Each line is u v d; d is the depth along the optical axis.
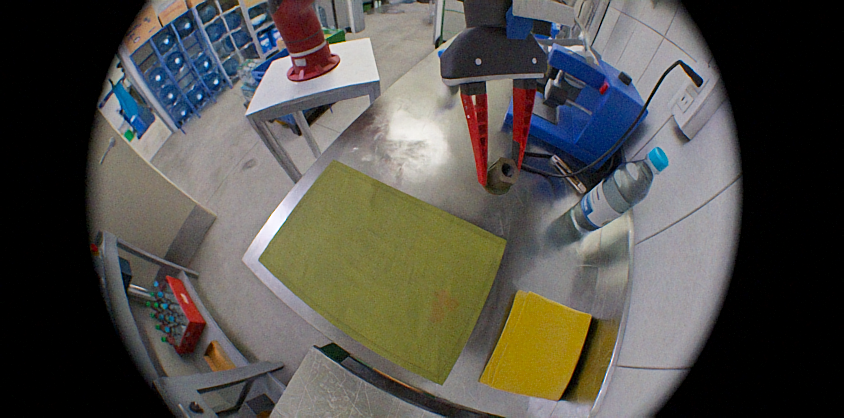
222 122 1.773
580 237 0.320
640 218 0.237
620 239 0.257
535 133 0.433
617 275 0.229
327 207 0.346
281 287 0.276
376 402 0.193
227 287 0.971
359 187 0.366
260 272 0.284
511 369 0.211
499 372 0.208
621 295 0.199
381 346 0.243
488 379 0.206
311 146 1.200
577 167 0.392
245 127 1.693
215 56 1.658
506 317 0.261
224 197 1.297
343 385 0.203
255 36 2.037
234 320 0.874
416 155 0.402
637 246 0.223
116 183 0.387
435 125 0.445
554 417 0.158
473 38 0.151
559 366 0.202
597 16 0.439
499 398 0.198
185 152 1.574
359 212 0.343
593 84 0.307
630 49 0.322
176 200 0.835
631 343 0.143
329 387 0.199
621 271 0.224
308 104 0.590
